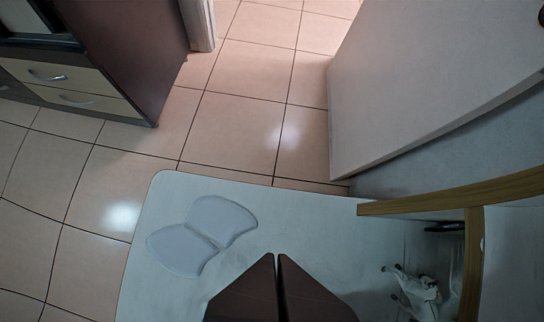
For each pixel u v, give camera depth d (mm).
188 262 297
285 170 1110
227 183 356
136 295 269
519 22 273
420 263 325
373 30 803
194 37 1277
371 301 295
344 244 332
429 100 491
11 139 1005
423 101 511
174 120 1165
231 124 1187
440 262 326
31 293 701
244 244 319
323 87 1349
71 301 725
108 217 925
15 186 905
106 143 1071
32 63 615
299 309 77
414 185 647
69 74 657
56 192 934
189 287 284
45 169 971
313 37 1525
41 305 687
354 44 978
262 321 69
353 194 1037
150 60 886
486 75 344
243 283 93
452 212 199
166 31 954
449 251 336
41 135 1042
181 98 1224
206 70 1320
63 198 928
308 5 1677
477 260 132
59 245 831
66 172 982
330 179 1091
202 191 347
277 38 1487
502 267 124
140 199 979
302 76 1368
